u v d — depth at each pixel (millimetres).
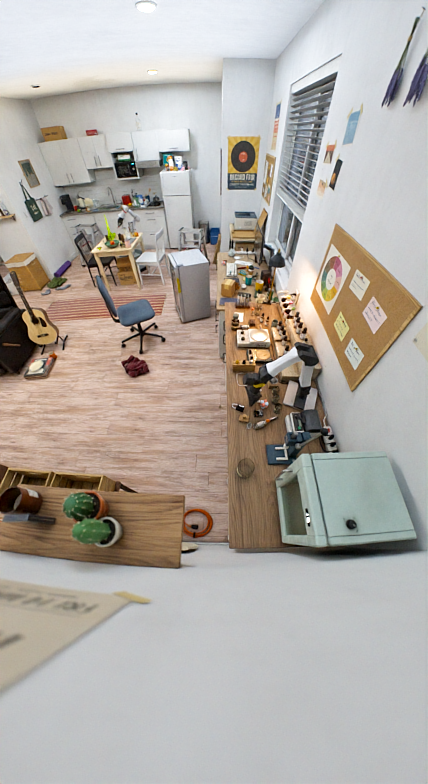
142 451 2088
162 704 88
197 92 3133
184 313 3115
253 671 115
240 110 2339
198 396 2463
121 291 3818
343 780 52
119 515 557
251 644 148
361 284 925
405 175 641
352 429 1035
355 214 942
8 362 2449
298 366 1439
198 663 123
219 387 2535
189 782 54
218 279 2567
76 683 97
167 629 172
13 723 68
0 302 2471
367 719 75
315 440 1205
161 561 497
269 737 71
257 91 2190
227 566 547
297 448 952
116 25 1227
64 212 4311
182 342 2982
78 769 55
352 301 1003
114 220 4377
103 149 3541
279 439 1212
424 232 599
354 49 787
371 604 215
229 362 1551
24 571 326
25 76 1975
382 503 634
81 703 84
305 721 77
